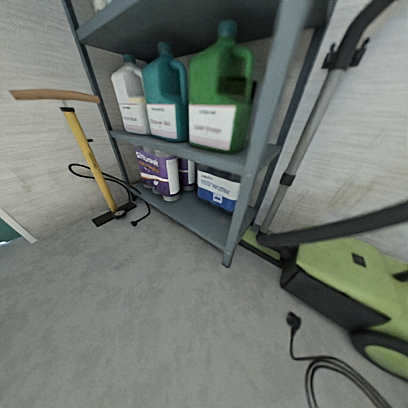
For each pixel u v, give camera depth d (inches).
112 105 27.51
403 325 11.77
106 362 13.97
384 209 9.01
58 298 18.44
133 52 23.29
